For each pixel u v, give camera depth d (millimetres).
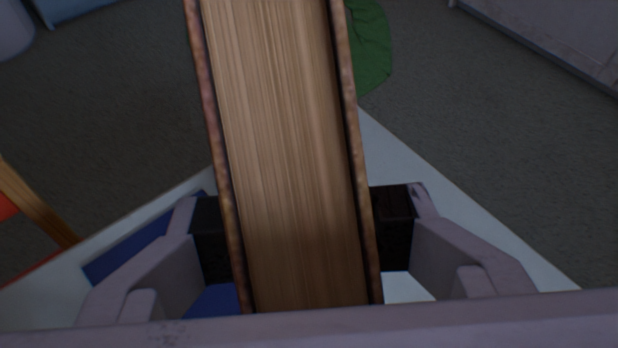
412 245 105
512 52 1498
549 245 1065
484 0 1495
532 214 1116
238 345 64
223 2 93
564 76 1431
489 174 1188
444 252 96
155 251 94
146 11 1591
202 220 103
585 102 1361
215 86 94
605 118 1322
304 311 71
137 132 1249
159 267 91
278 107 97
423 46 1507
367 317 68
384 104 1337
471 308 69
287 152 98
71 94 1334
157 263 90
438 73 1426
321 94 97
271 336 65
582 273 1023
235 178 98
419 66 1444
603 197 1151
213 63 94
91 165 1177
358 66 1429
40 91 1338
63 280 467
